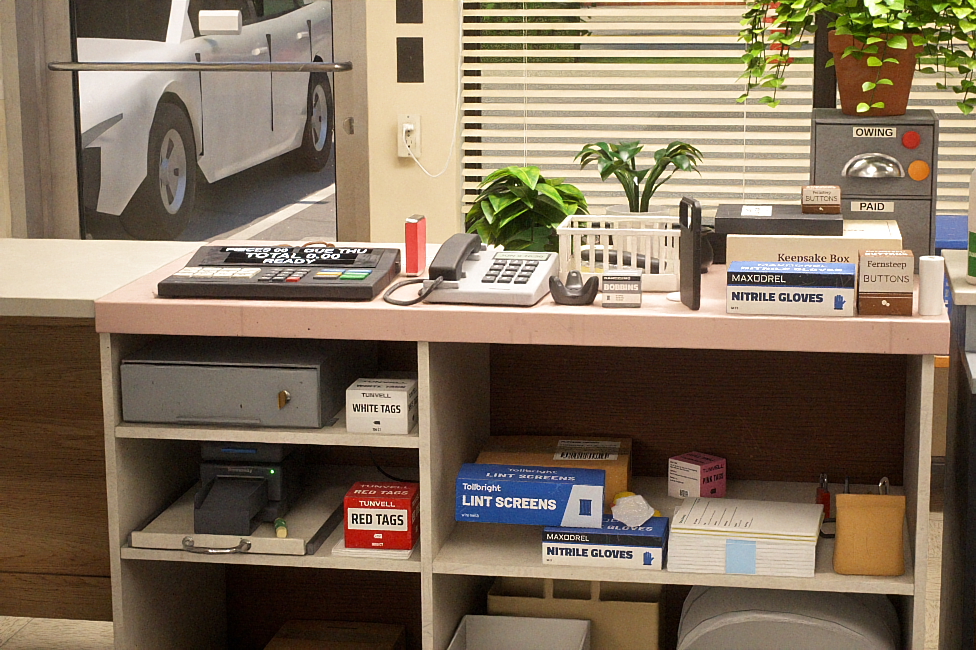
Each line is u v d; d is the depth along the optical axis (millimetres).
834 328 2988
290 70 5322
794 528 3121
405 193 5179
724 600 3299
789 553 3099
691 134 5057
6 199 5434
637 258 3225
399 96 5133
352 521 3219
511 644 3460
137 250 3685
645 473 3681
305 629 3735
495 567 3174
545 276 3169
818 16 5038
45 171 5521
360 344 3466
